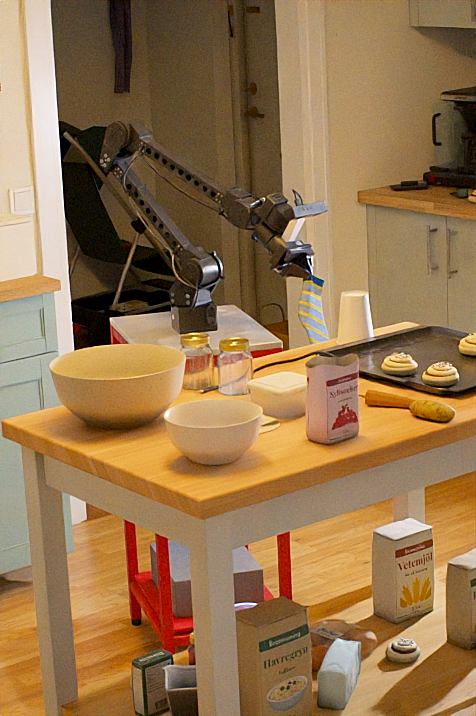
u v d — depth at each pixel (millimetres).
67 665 3521
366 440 3163
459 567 3670
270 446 3156
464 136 5765
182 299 4142
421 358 3704
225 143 7485
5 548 4693
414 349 3782
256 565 4275
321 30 5592
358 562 4931
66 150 7480
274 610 3322
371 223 5871
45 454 3287
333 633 3700
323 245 5776
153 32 7674
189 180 4091
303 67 5597
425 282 5708
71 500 5327
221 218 7547
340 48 5680
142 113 7787
